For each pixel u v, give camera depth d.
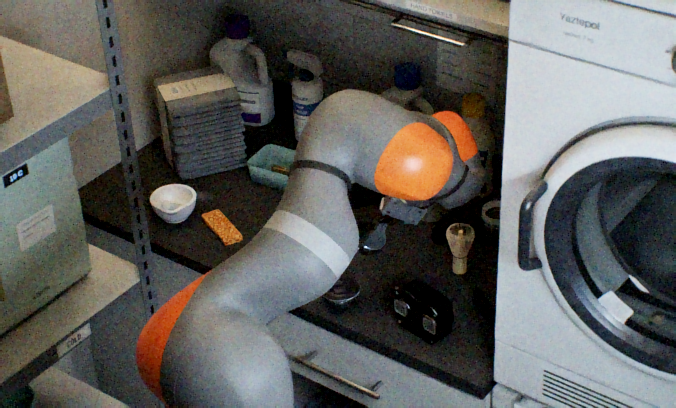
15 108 2.273
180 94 2.925
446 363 2.452
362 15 2.963
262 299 1.908
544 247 2.090
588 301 2.110
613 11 1.851
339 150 1.952
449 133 2.199
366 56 3.018
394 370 2.547
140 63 3.014
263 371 1.816
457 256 2.642
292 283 1.891
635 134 1.897
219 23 3.204
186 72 3.008
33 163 2.344
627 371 2.181
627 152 1.904
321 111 1.986
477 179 2.313
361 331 2.535
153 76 3.066
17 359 2.395
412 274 2.675
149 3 2.974
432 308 2.439
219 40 3.225
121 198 2.937
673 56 1.804
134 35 2.967
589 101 1.955
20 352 2.411
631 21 1.842
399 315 2.528
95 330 2.511
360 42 3.007
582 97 1.959
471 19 2.372
